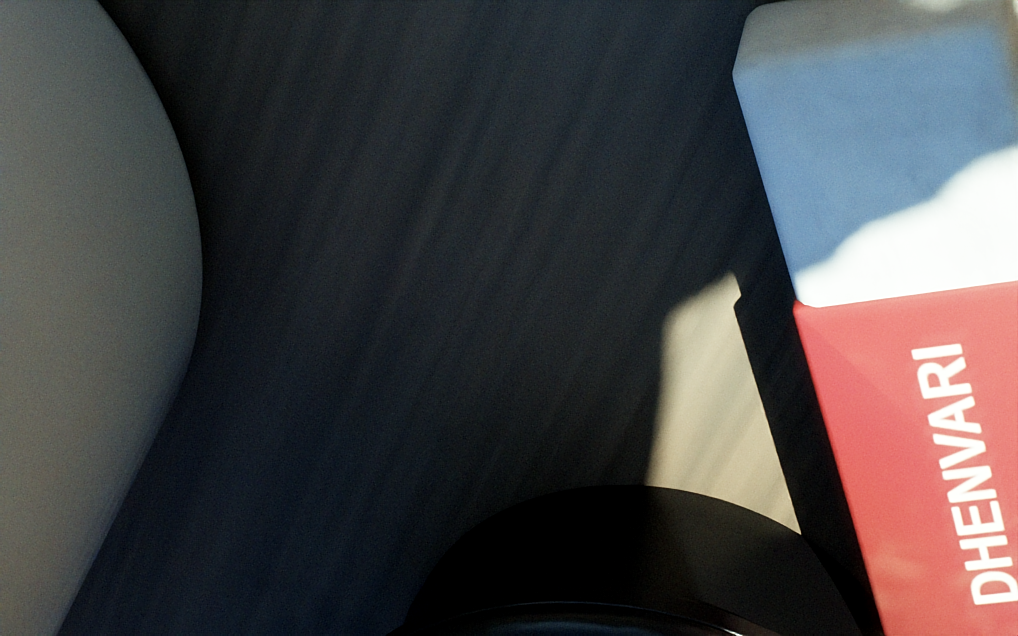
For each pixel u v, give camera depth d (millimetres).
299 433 232
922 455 203
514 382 223
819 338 199
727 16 197
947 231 190
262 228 219
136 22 209
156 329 206
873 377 200
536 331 219
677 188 207
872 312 196
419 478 232
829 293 196
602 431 224
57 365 187
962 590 211
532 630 205
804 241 194
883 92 184
